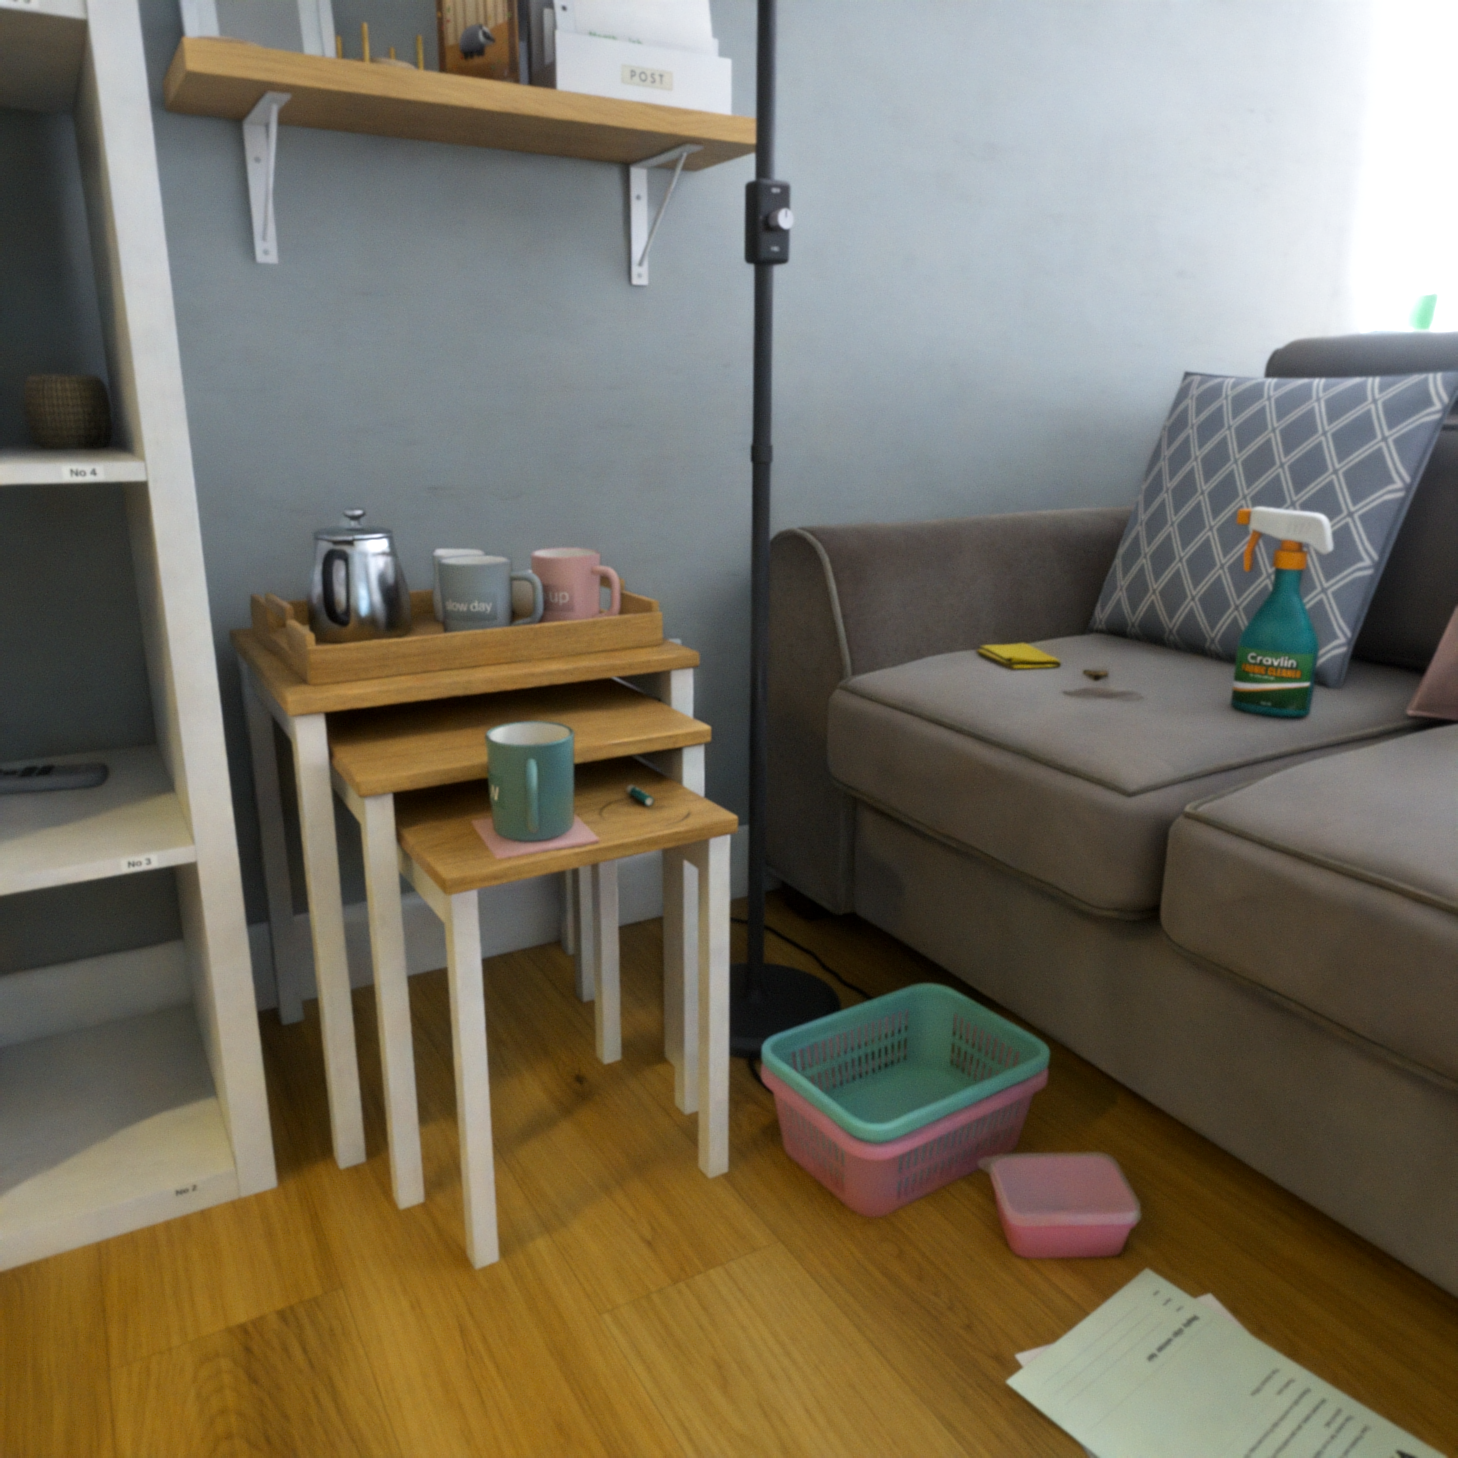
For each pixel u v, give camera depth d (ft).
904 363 6.078
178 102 4.062
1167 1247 3.742
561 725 3.554
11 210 4.046
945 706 4.571
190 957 4.606
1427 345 5.346
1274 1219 3.873
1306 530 4.079
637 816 3.708
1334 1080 3.426
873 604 5.352
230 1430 3.056
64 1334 3.362
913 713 4.638
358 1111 4.062
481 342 4.961
